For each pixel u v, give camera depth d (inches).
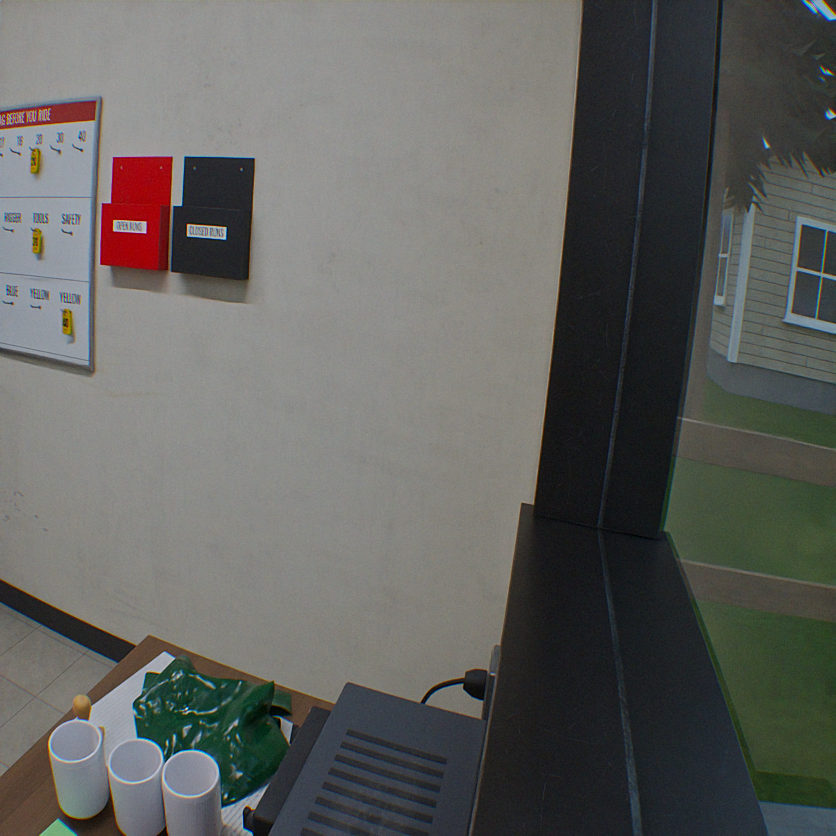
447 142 64.60
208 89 70.46
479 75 62.51
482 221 65.11
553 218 63.15
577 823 17.05
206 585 82.45
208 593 82.60
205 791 28.65
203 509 80.40
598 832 16.73
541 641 26.11
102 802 29.90
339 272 70.12
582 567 32.91
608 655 25.44
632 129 33.57
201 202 72.96
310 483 75.52
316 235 70.08
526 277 64.92
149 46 71.52
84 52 74.15
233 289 73.91
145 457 81.63
